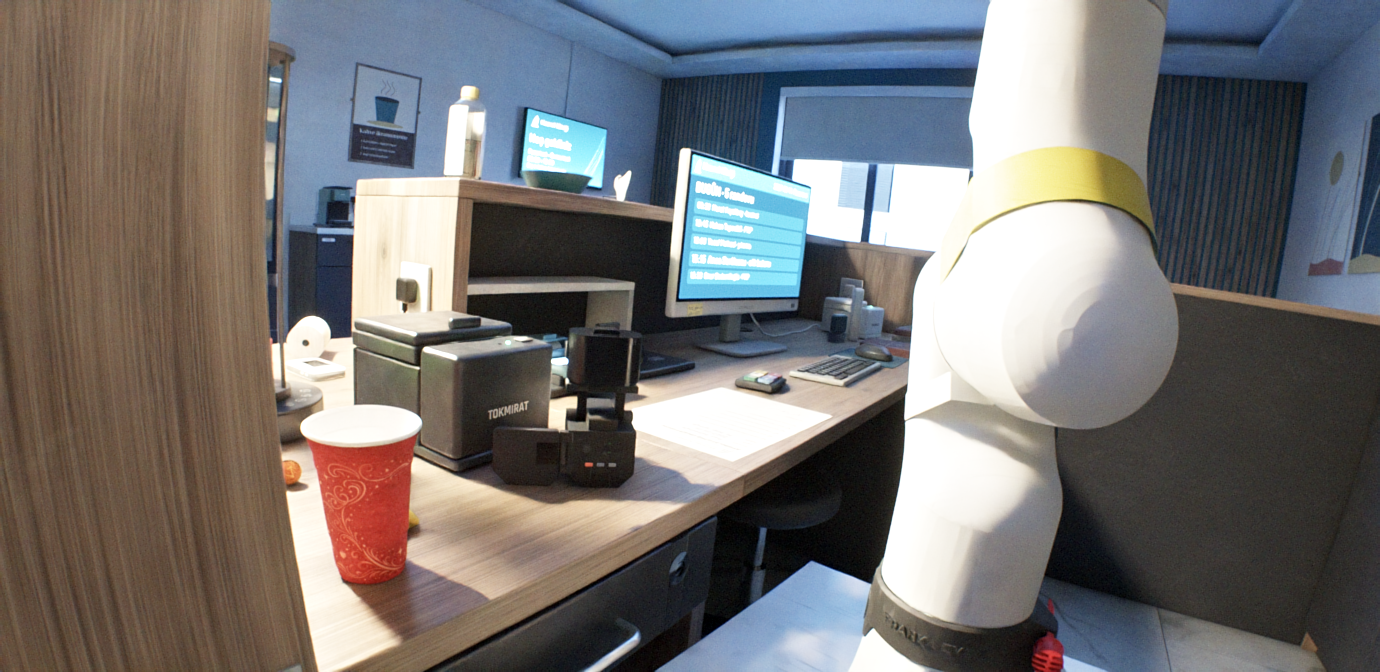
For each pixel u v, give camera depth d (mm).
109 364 191
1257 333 1510
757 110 5415
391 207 984
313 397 642
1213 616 1612
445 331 620
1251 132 3337
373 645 320
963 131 4499
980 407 391
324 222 3254
